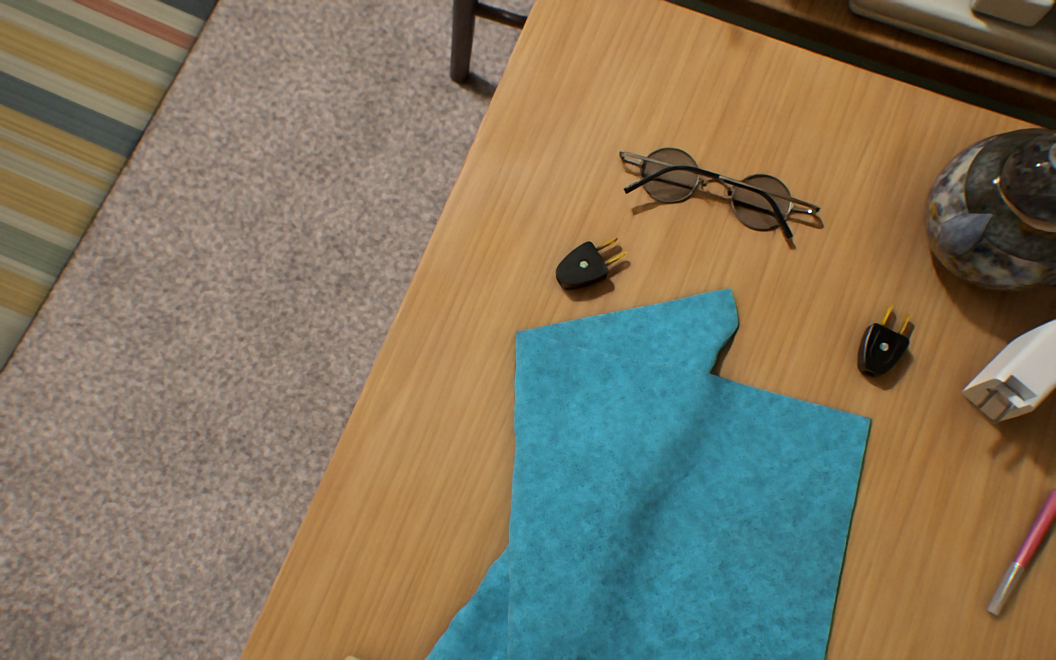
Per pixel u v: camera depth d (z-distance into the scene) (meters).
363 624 0.682
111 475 1.433
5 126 1.544
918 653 0.684
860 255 0.747
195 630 1.387
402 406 0.715
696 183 0.755
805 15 0.791
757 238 0.748
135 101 1.557
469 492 0.703
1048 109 0.790
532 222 0.748
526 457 0.693
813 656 0.680
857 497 0.706
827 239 0.749
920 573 0.696
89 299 1.490
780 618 0.684
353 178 1.540
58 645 1.381
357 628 0.681
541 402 0.707
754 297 0.738
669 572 0.690
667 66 0.779
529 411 0.704
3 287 1.488
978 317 0.737
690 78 0.777
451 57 1.517
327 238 1.517
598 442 0.695
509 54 1.591
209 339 1.479
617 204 0.753
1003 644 0.686
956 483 0.710
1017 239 0.663
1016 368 0.673
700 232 0.749
